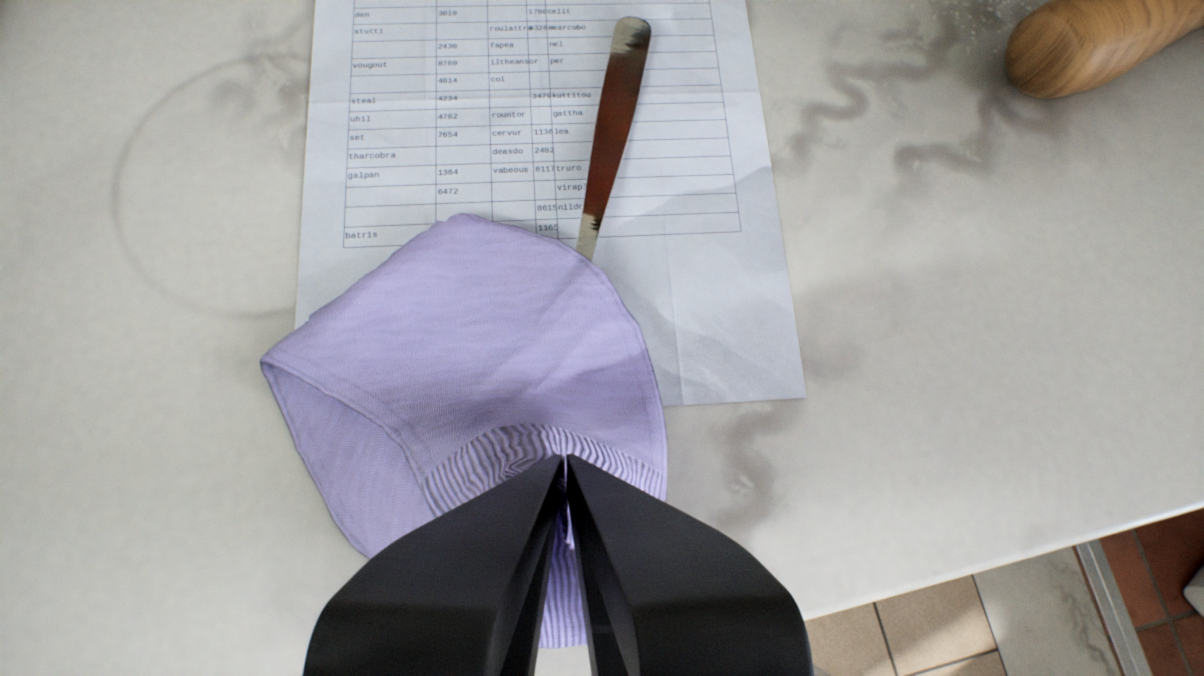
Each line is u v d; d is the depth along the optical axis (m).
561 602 0.170
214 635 0.190
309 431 0.204
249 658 0.188
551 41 0.251
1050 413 0.223
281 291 0.219
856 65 0.257
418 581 0.075
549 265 0.212
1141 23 0.225
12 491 0.197
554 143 0.239
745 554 0.083
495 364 0.205
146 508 0.198
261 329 0.215
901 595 1.070
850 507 0.211
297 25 0.247
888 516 0.211
